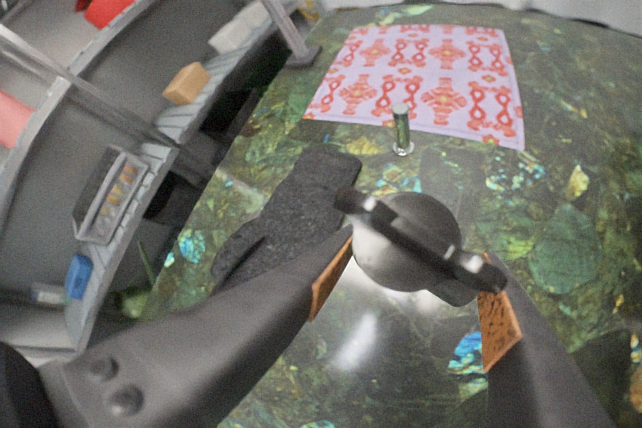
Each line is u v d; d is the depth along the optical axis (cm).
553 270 10.1
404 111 16.6
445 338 13.4
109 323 97.8
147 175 76.7
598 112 9.1
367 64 30.2
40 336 58.5
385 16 33.5
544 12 30.0
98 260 73.4
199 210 34.9
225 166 36.1
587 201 9.4
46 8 44.8
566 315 7.7
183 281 30.4
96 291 67.0
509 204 14.6
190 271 30.5
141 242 97.0
